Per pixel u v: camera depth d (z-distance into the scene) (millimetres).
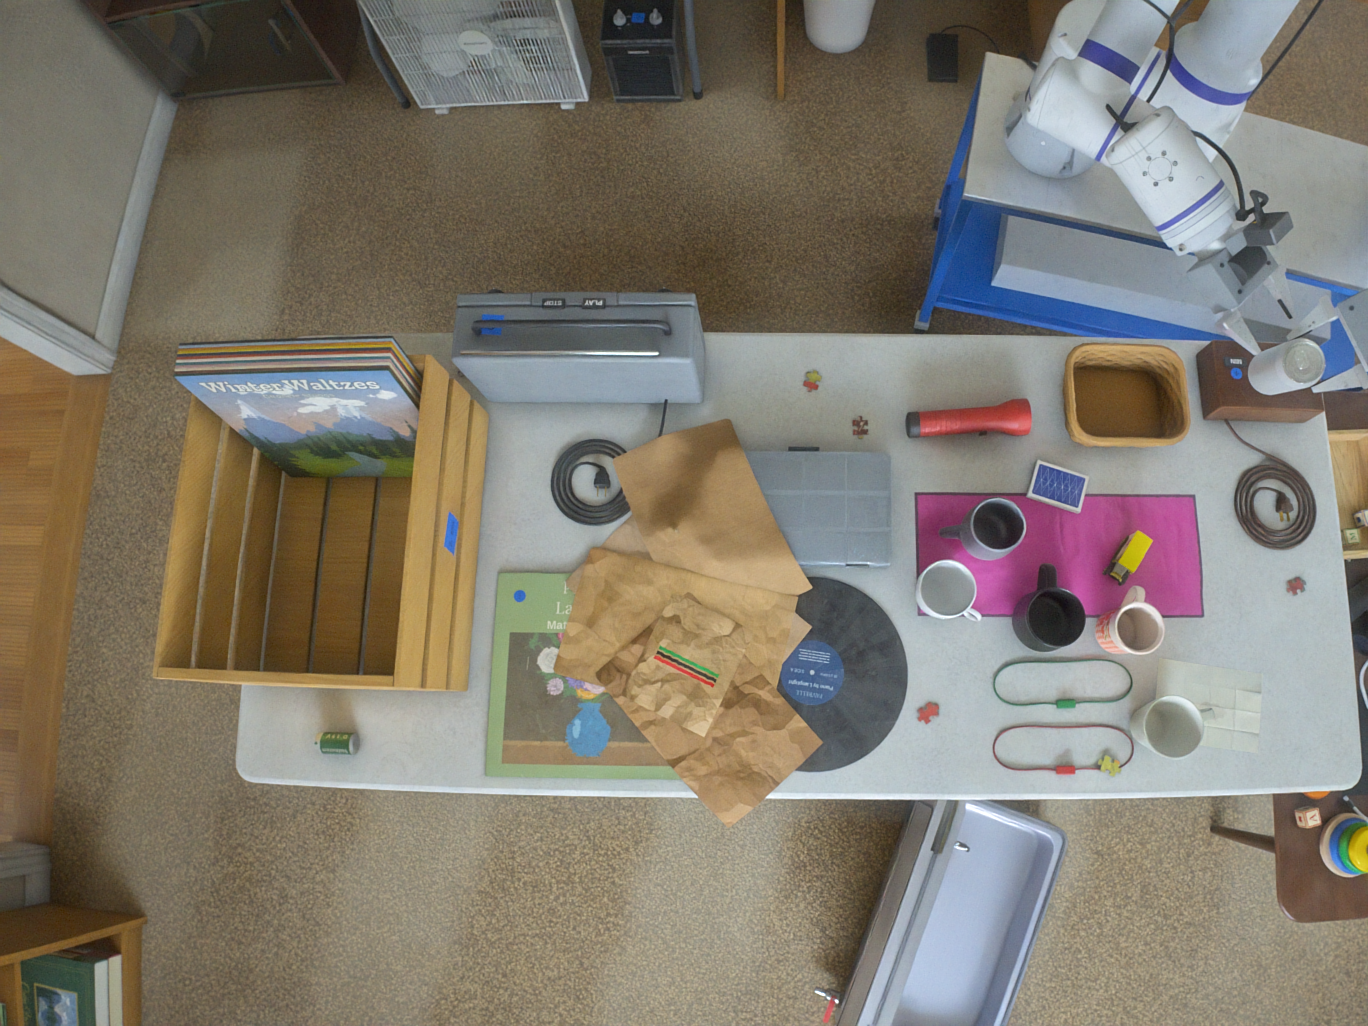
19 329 1846
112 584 2042
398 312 2187
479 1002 1854
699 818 1938
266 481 1274
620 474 1326
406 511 1311
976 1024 1774
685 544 1276
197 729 1972
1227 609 1291
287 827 1928
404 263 2215
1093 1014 1850
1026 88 1604
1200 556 1307
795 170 2268
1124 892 1904
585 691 1260
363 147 2290
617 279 2204
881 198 2252
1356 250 1540
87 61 1935
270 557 1288
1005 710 1261
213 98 2335
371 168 2276
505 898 1901
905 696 1263
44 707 1972
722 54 2345
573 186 2259
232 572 1188
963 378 1365
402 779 1239
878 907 1710
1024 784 1240
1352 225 1551
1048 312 1950
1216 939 1880
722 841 1928
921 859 1592
